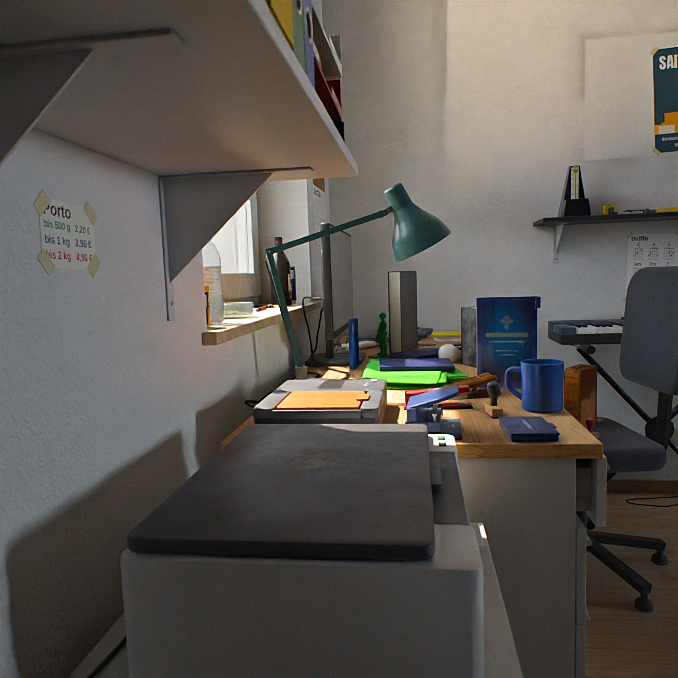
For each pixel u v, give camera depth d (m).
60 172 0.656
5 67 0.406
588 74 2.473
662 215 2.293
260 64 0.447
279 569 0.514
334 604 0.511
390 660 0.510
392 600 0.504
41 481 0.612
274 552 0.519
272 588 0.517
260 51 0.422
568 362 2.616
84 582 0.686
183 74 0.463
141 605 0.537
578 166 2.386
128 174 0.812
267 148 0.738
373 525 0.542
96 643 0.709
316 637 0.517
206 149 0.732
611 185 2.510
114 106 0.540
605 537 1.982
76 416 0.677
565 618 0.976
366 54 2.584
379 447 0.785
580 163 2.517
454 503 0.633
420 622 0.503
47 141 0.634
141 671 0.544
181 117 0.584
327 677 0.520
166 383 0.920
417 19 2.539
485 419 1.101
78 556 0.675
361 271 2.694
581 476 0.975
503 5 2.487
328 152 0.776
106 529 0.736
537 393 1.128
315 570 0.510
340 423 0.993
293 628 0.519
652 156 2.476
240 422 1.293
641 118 2.465
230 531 0.541
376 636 0.509
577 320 2.459
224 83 0.488
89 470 0.701
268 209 2.166
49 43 0.389
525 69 2.504
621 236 2.528
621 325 2.292
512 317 1.356
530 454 0.941
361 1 2.562
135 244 0.828
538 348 2.627
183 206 0.913
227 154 0.765
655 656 1.529
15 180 0.582
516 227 2.581
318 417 0.997
